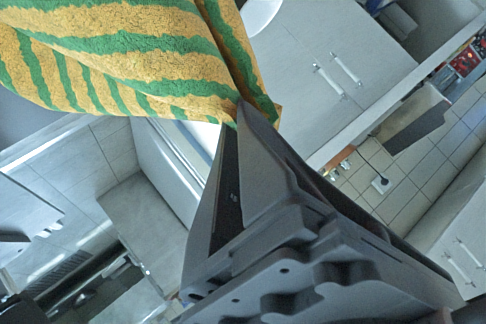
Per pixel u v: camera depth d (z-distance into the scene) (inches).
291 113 44.87
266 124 6.22
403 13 70.81
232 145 6.04
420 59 78.07
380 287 3.19
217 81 6.06
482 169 66.28
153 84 5.95
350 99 47.69
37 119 12.38
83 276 165.53
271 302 3.58
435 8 68.96
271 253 3.53
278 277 3.43
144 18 5.68
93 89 8.07
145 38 5.73
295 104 45.51
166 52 5.81
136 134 78.26
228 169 5.58
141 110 7.82
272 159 4.25
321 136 44.50
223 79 6.18
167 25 5.78
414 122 60.71
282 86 46.16
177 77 5.88
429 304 3.52
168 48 5.81
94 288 166.64
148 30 5.72
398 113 62.49
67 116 59.31
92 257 148.34
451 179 73.93
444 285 5.00
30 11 5.95
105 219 119.04
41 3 5.67
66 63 8.15
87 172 81.41
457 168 75.36
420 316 3.65
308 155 43.09
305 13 52.04
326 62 49.28
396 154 68.72
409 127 62.23
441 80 55.05
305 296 3.55
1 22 7.62
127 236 96.70
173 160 67.50
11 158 57.68
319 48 49.99
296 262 3.26
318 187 5.87
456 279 52.53
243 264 3.75
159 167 79.07
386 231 5.38
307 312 3.50
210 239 4.54
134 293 146.44
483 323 3.21
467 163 76.63
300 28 50.69
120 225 97.40
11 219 13.79
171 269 95.85
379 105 46.24
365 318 3.62
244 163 4.83
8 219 13.62
